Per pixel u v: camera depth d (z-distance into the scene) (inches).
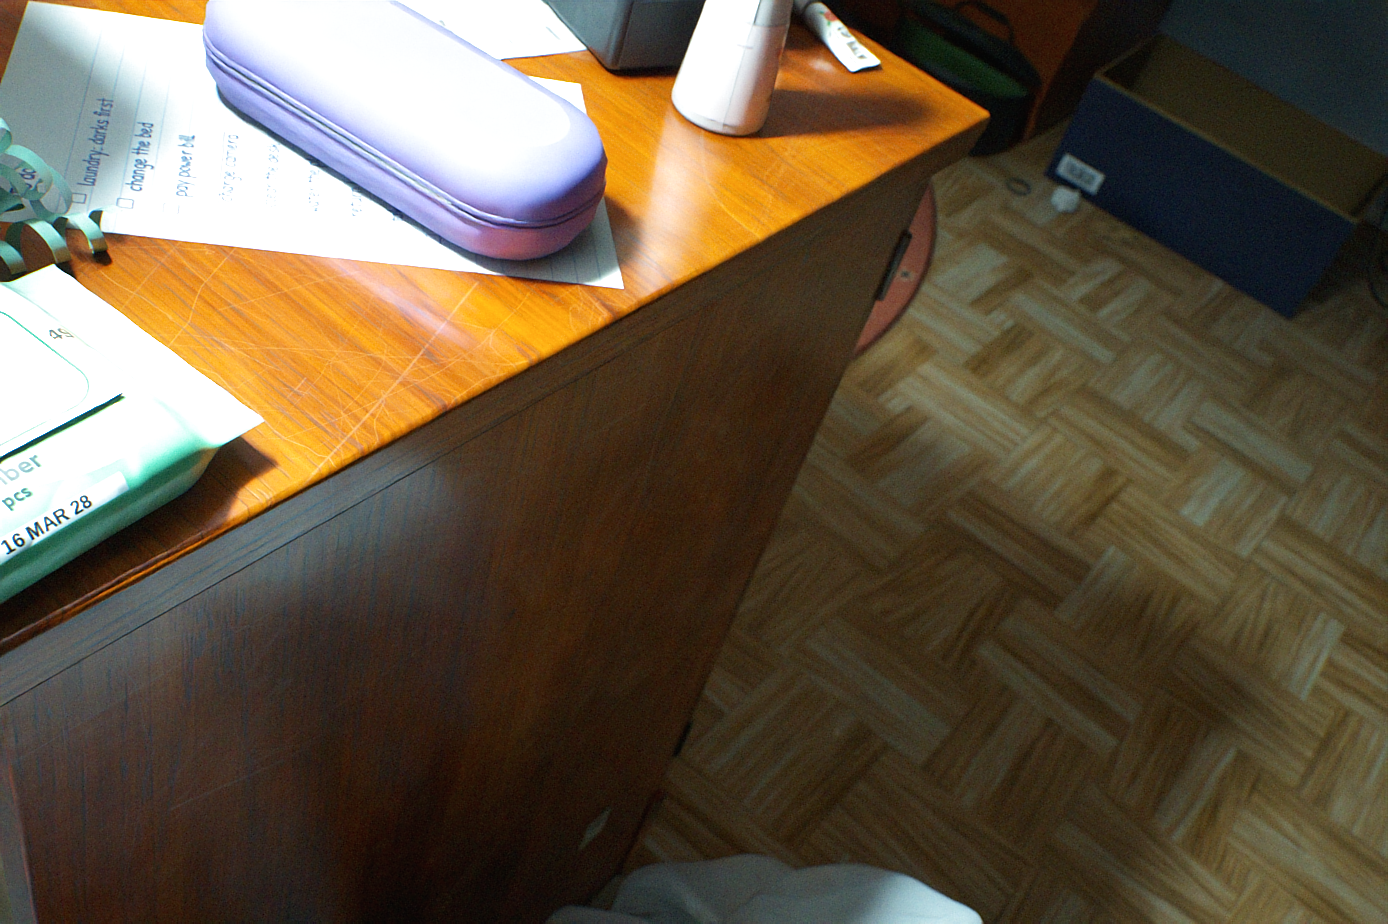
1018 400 71.30
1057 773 54.03
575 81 23.07
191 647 16.10
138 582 13.81
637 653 31.36
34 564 12.73
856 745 52.27
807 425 31.00
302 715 19.54
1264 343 82.19
